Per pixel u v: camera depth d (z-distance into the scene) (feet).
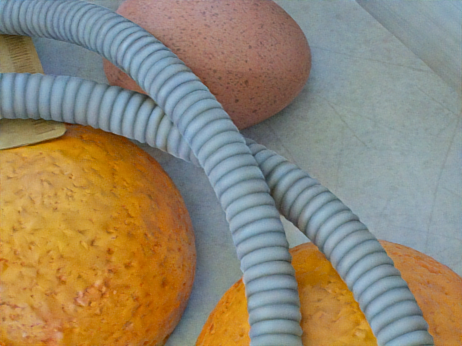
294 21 1.643
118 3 1.827
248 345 1.344
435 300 1.359
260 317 1.288
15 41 1.694
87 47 1.540
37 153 1.471
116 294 1.416
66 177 1.449
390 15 1.756
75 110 1.468
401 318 1.270
